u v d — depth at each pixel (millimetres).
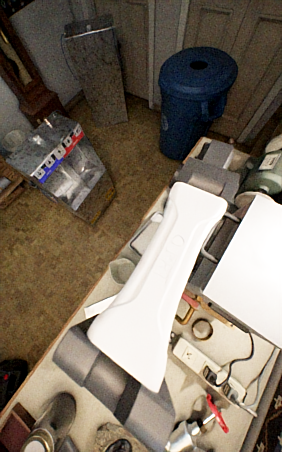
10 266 1545
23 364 1222
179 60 1142
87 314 522
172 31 1324
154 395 97
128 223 1560
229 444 396
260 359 444
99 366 148
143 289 126
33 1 1417
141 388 98
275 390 403
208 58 1126
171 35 1349
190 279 370
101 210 1561
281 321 236
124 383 143
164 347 110
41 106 1695
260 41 1094
